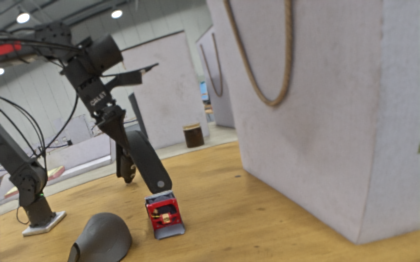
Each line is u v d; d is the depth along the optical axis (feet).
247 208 1.068
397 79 0.338
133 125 55.369
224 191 1.309
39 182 1.652
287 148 0.879
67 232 1.623
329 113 0.557
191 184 1.573
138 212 1.477
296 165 0.854
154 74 2.538
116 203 1.758
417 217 0.504
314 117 0.634
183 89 2.581
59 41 1.126
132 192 1.846
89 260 1.044
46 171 1.750
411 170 0.439
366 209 0.536
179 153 2.473
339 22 0.380
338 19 0.378
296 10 0.487
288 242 0.771
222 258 0.851
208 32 2.335
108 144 3.867
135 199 1.690
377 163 0.457
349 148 0.528
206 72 3.015
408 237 0.526
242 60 0.901
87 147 3.949
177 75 2.496
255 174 1.324
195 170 1.801
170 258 0.973
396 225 0.537
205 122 2.764
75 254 0.987
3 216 2.958
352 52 0.388
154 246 1.092
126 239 1.130
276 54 0.680
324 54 0.474
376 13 0.289
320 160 0.685
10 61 1.239
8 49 1.180
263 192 1.139
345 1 0.337
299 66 0.596
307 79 0.588
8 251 1.760
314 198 0.793
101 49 1.159
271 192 1.109
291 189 0.957
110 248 1.067
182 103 2.683
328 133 0.596
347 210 0.618
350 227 0.623
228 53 1.043
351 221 0.611
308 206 0.852
